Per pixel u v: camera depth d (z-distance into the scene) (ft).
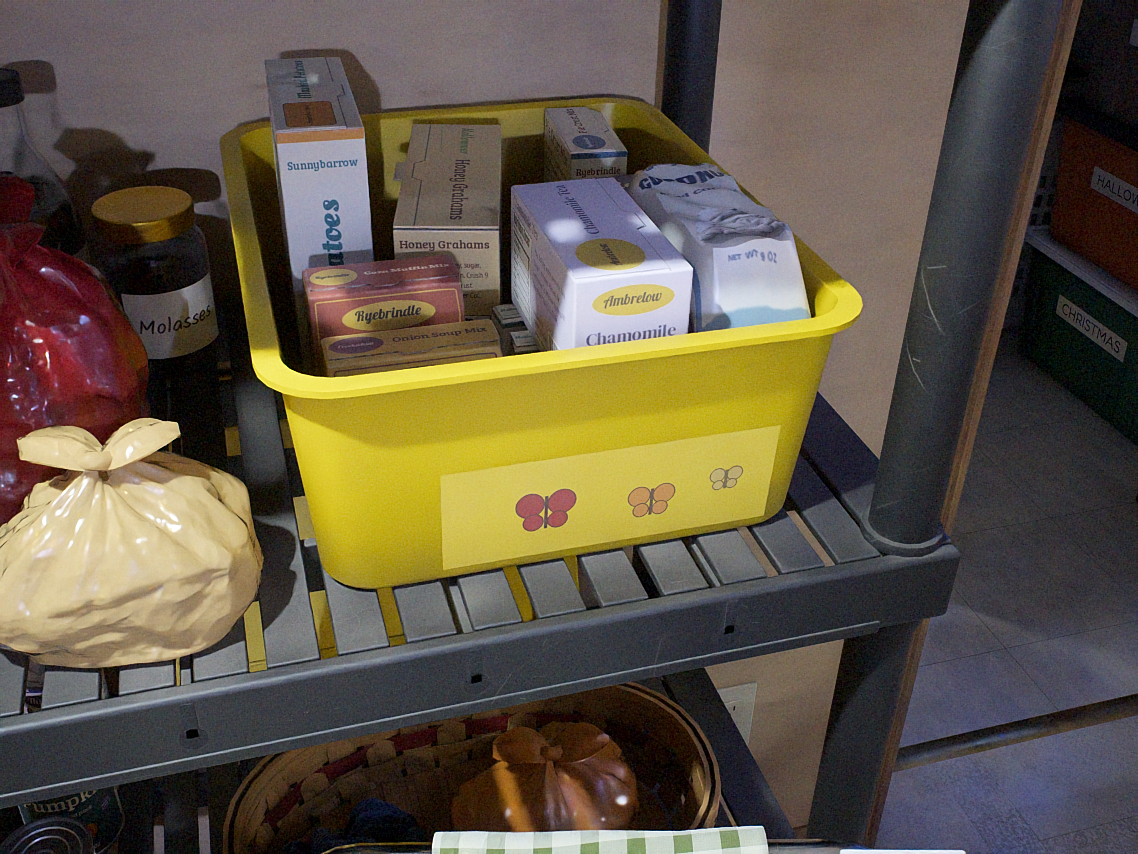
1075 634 6.940
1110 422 8.839
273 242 3.046
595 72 3.258
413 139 2.827
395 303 2.280
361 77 3.084
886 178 3.711
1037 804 5.900
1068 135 8.754
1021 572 7.402
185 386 2.853
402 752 3.644
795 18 3.343
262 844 3.235
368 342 2.216
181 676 2.085
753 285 2.221
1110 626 7.005
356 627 2.167
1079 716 6.382
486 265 2.454
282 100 2.452
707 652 2.327
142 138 3.008
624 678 2.291
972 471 8.312
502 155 3.139
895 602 2.409
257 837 3.214
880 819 5.529
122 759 2.044
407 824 3.296
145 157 3.035
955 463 4.410
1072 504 8.013
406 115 3.032
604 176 2.849
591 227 2.209
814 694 4.953
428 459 2.085
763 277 2.223
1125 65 8.167
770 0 3.293
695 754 3.345
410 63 3.101
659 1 3.205
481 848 2.256
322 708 2.114
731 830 2.302
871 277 3.897
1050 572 7.408
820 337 2.182
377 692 2.132
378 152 3.041
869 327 4.005
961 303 2.080
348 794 3.480
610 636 2.226
